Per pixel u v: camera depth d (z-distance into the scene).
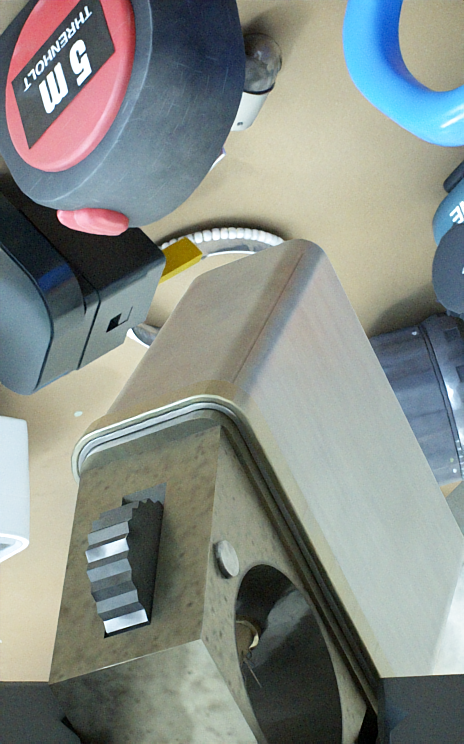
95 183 0.506
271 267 0.186
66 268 0.573
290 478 0.164
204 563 0.149
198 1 0.508
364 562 0.175
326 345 0.183
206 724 0.147
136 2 0.500
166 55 0.495
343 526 0.173
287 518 0.163
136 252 0.594
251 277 0.186
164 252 0.617
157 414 0.162
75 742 0.148
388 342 0.712
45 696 0.154
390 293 0.711
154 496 0.159
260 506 0.161
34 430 0.724
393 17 0.521
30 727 0.150
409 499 0.190
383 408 0.192
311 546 0.164
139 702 0.148
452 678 0.155
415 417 0.694
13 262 0.570
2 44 0.546
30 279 0.568
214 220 0.647
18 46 0.533
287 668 0.165
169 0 0.501
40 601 0.837
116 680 0.147
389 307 0.719
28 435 0.726
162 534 0.154
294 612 0.164
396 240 0.684
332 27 0.584
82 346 0.597
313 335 0.181
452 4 0.589
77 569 0.156
